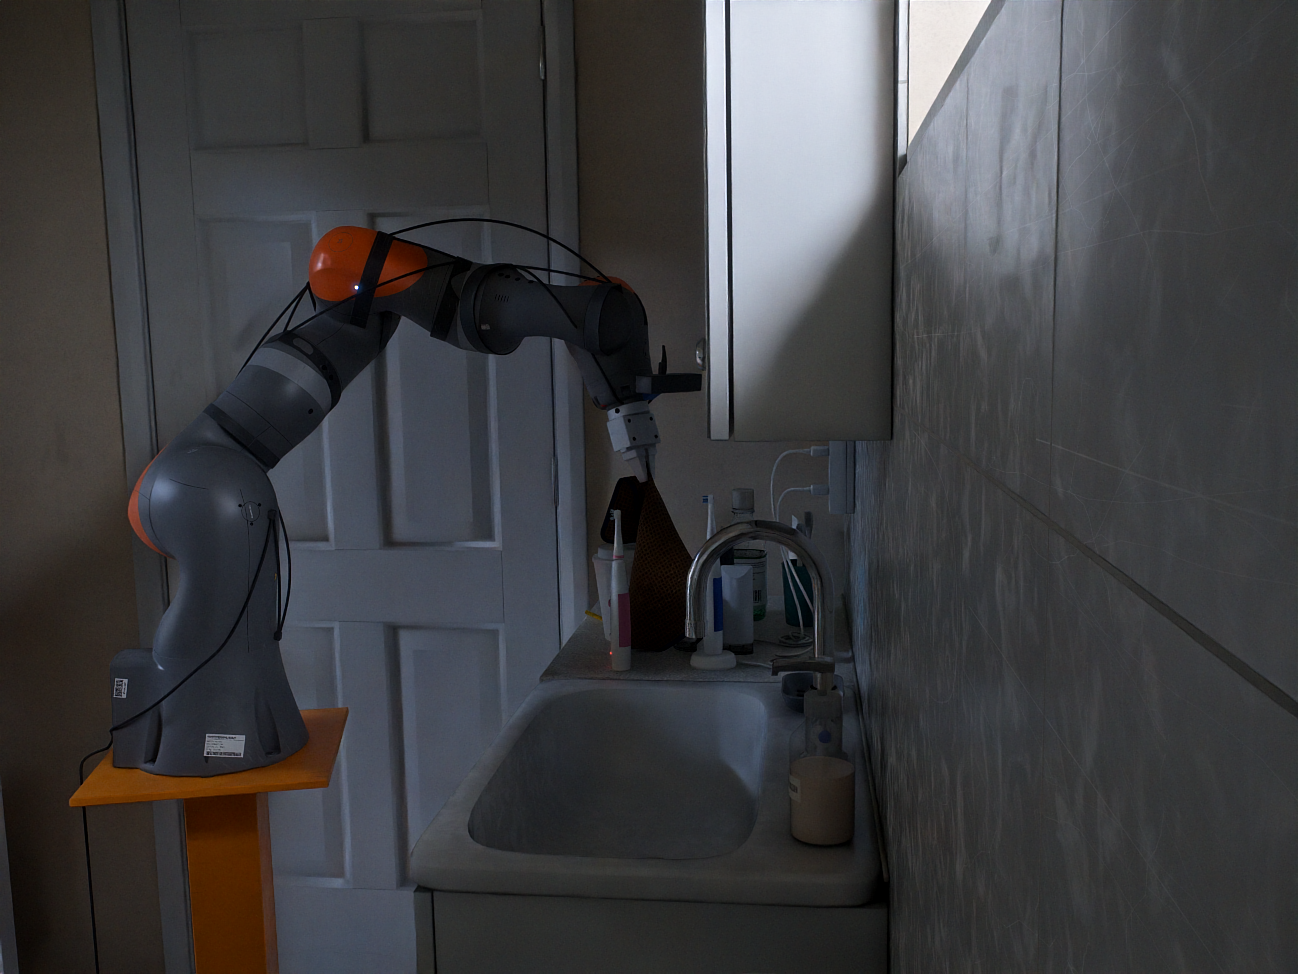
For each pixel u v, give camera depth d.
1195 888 0.228
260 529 1.646
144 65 2.191
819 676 1.104
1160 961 0.251
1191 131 0.230
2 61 2.222
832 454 1.670
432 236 2.171
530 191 2.133
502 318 1.783
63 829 2.423
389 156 2.157
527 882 1.069
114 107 2.193
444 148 2.142
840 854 1.083
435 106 2.138
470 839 1.134
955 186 0.581
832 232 0.970
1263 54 0.194
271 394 1.721
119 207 2.217
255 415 1.726
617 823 1.503
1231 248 0.209
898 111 0.925
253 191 2.197
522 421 2.191
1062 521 0.344
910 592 0.826
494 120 2.124
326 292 1.804
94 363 2.279
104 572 2.335
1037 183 0.380
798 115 0.961
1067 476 0.337
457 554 2.241
